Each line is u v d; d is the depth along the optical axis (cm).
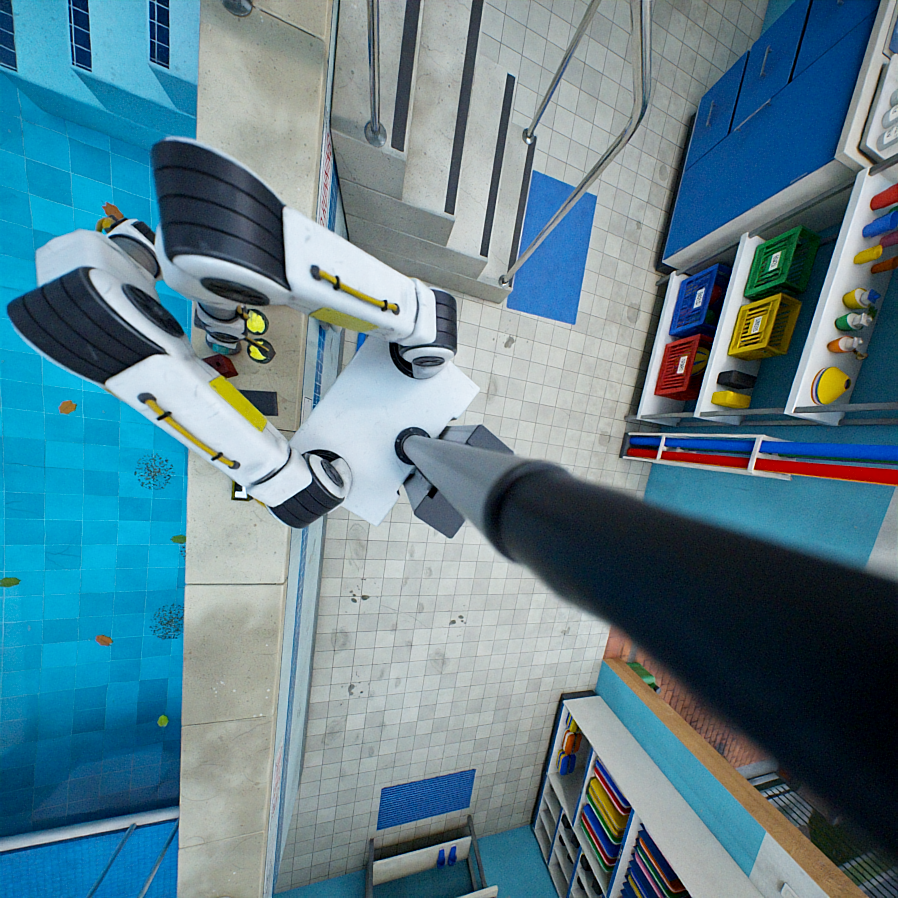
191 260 18.9
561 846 229.8
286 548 85.0
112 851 95.9
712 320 179.1
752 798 156.3
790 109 130.2
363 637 187.5
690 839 159.0
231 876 98.3
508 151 143.7
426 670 204.5
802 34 142.2
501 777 242.3
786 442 129.6
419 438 40.4
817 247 139.2
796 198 133.4
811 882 127.9
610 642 248.2
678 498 202.6
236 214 18.7
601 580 5.7
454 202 110.5
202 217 17.9
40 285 22.8
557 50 156.9
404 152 89.2
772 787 345.6
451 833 238.6
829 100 118.1
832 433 136.9
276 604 86.4
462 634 207.1
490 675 220.3
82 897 96.0
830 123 117.1
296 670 132.3
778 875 137.5
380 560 181.3
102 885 97.0
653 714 202.3
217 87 63.7
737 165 148.8
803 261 143.5
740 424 169.8
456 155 107.9
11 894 90.2
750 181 142.3
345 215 117.6
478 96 121.4
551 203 169.8
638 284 194.8
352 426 52.3
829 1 121.6
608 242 184.0
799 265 155.1
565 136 165.8
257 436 31.1
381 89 85.0
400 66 85.1
